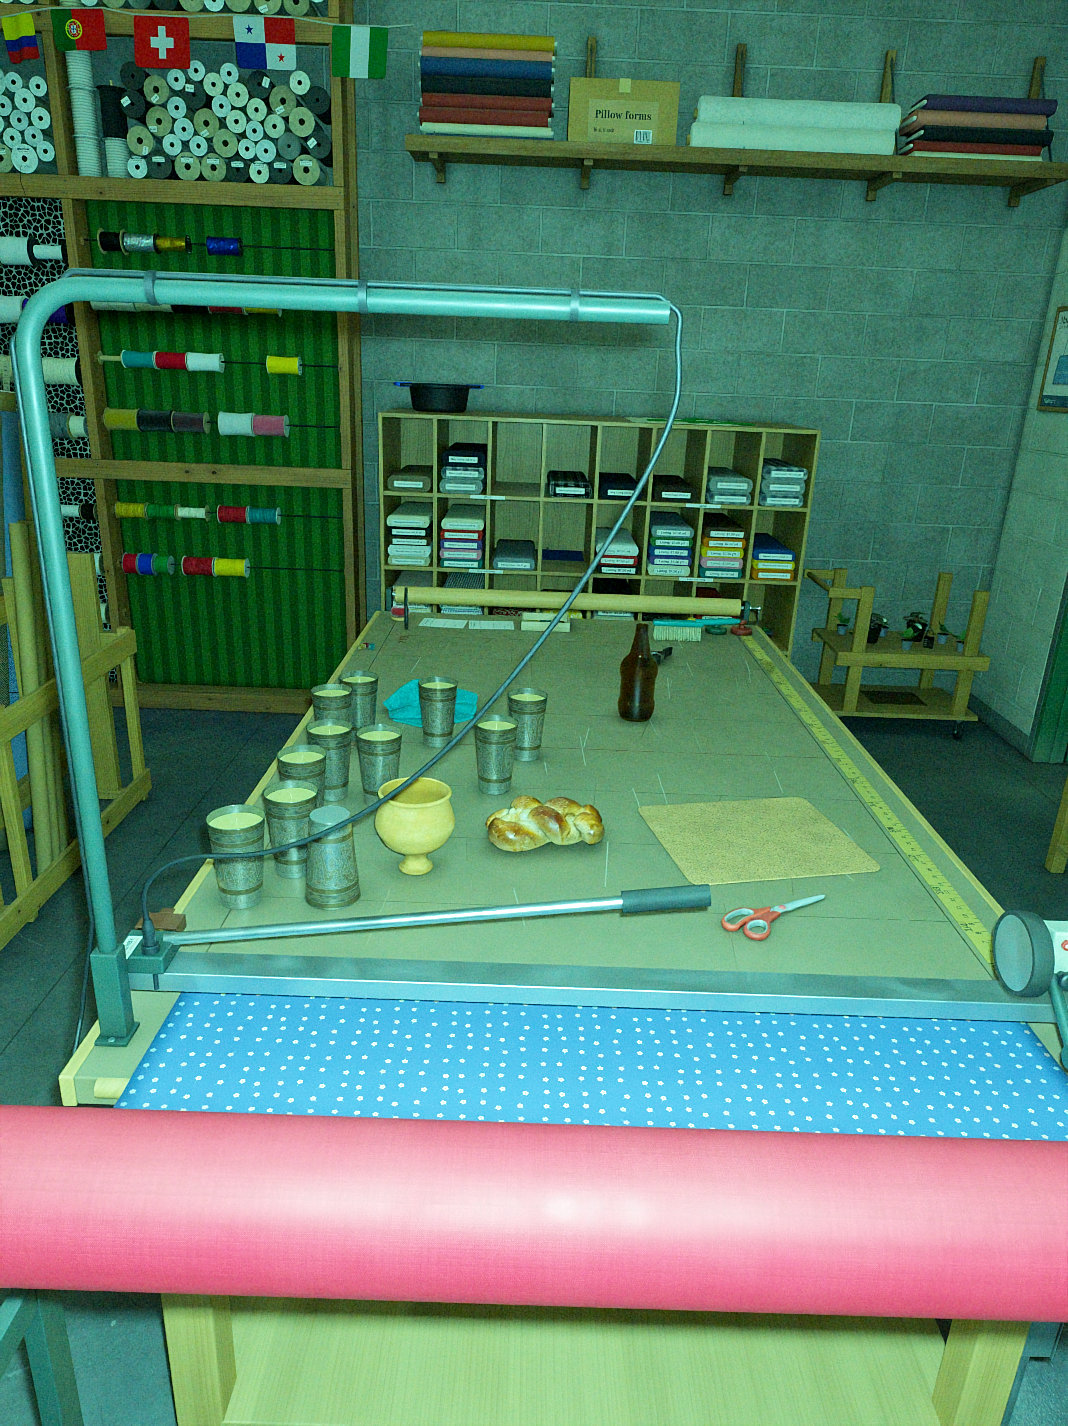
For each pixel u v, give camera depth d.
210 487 4.642
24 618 3.021
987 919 1.538
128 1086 1.111
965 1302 0.674
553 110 4.196
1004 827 3.953
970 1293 0.670
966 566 5.126
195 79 3.944
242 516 4.585
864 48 4.322
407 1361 1.510
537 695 2.103
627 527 5.051
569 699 2.491
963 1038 1.253
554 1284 0.670
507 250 4.613
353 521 4.587
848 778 2.064
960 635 4.792
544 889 1.573
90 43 3.870
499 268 4.640
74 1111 0.726
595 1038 1.225
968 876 1.671
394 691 2.498
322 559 4.763
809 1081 1.163
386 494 4.407
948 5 4.264
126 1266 0.666
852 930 1.491
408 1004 1.275
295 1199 0.670
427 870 1.607
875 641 4.912
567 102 4.400
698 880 1.614
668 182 4.510
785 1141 0.721
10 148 4.186
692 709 2.454
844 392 4.827
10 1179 0.672
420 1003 1.278
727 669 2.804
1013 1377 1.372
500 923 1.472
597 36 4.312
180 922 1.253
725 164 4.159
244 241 4.272
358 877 1.587
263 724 4.740
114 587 4.683
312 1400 1.448
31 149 4.029
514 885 1.582
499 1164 0.690
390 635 3.013
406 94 4.393
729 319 4.713
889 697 5.074
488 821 1.741
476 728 1.882
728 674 2.757
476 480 4.398
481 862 1.651
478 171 4.498
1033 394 4.786
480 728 1.868
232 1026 1.219
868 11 4.273
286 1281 0.671
